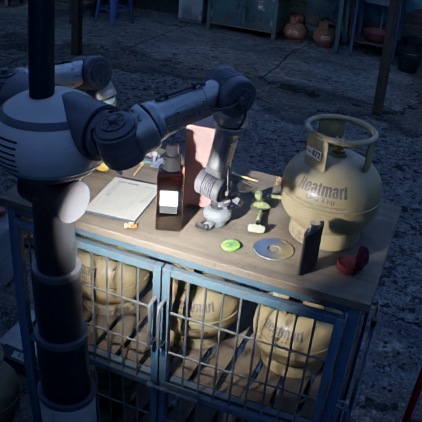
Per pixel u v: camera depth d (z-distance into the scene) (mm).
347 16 7331
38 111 1210
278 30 7396
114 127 1168
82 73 1526
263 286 1590
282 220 1798
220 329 1677
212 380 1863
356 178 1593
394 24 5071
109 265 1986
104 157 1198
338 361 1597
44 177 1227
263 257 1625
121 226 1700
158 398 1866
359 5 7317
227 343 2015
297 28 7273
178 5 8138
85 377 1584
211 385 1844
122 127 1168
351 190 1579
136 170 1994
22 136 1192
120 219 1727
